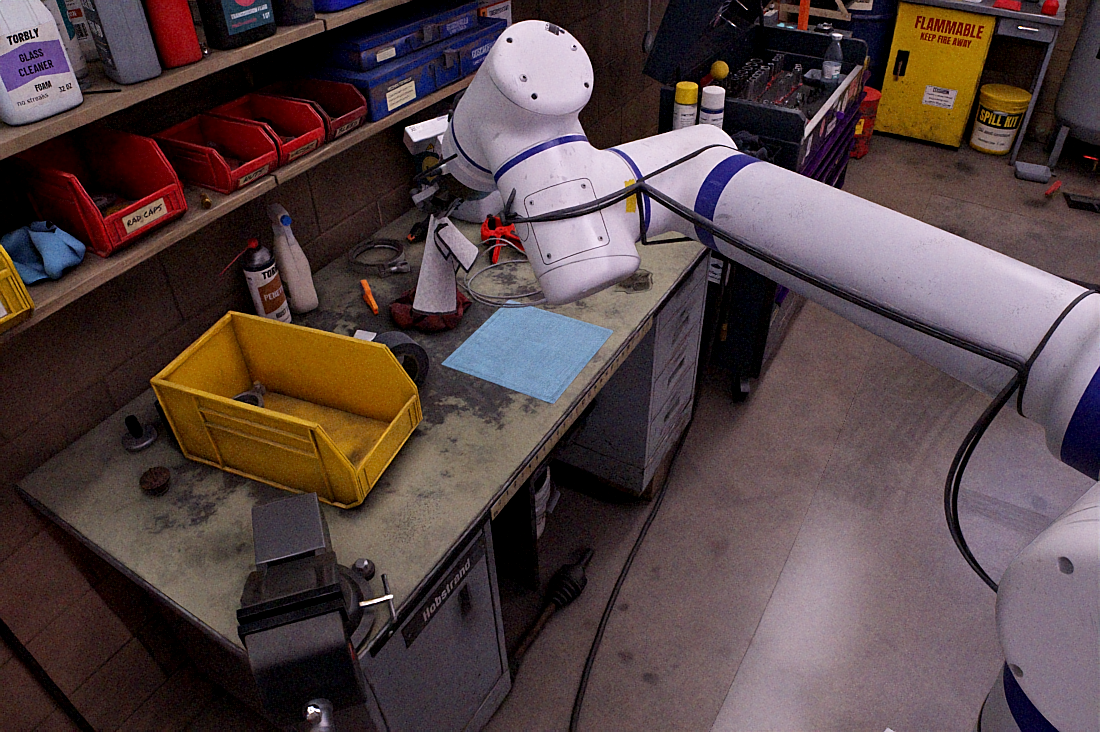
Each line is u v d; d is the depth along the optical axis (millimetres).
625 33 2775
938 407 2742
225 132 1227
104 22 904
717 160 706
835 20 4405
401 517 1180
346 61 1362
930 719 1830
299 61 1427
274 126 1327
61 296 950
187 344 1516
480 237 1856
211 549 1133
